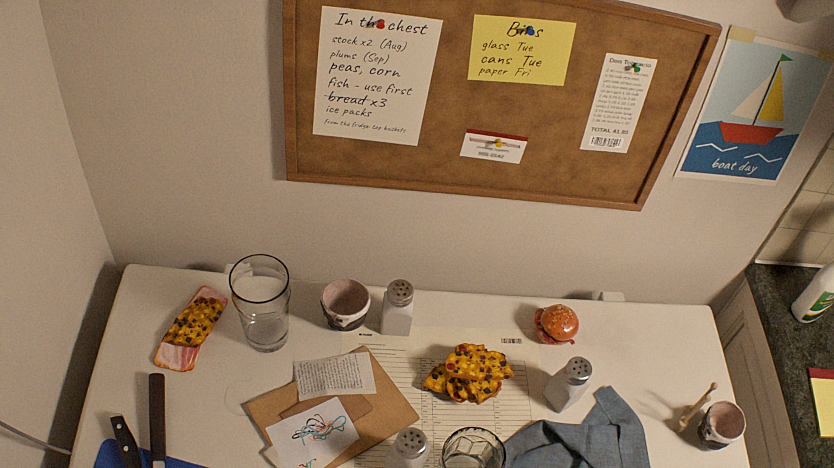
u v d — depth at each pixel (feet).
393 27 2.512
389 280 3.816
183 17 2.480
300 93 2.767
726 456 2.923
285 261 3.696
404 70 2.673
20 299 2.497
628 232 3.477
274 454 2.723
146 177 3.188
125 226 3.483
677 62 2.586
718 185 3.184
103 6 2.403
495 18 2.471
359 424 2.891
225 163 3.119
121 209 3.374
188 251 3.643
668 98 2.738
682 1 2.383
